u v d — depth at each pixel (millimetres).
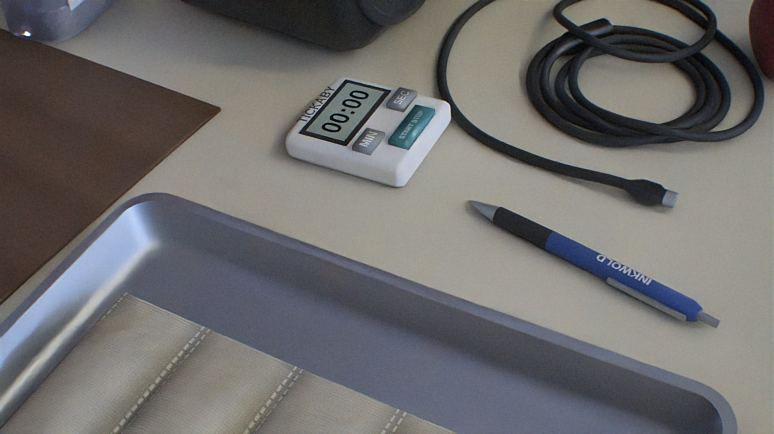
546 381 408
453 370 423
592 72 581
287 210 510
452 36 610
